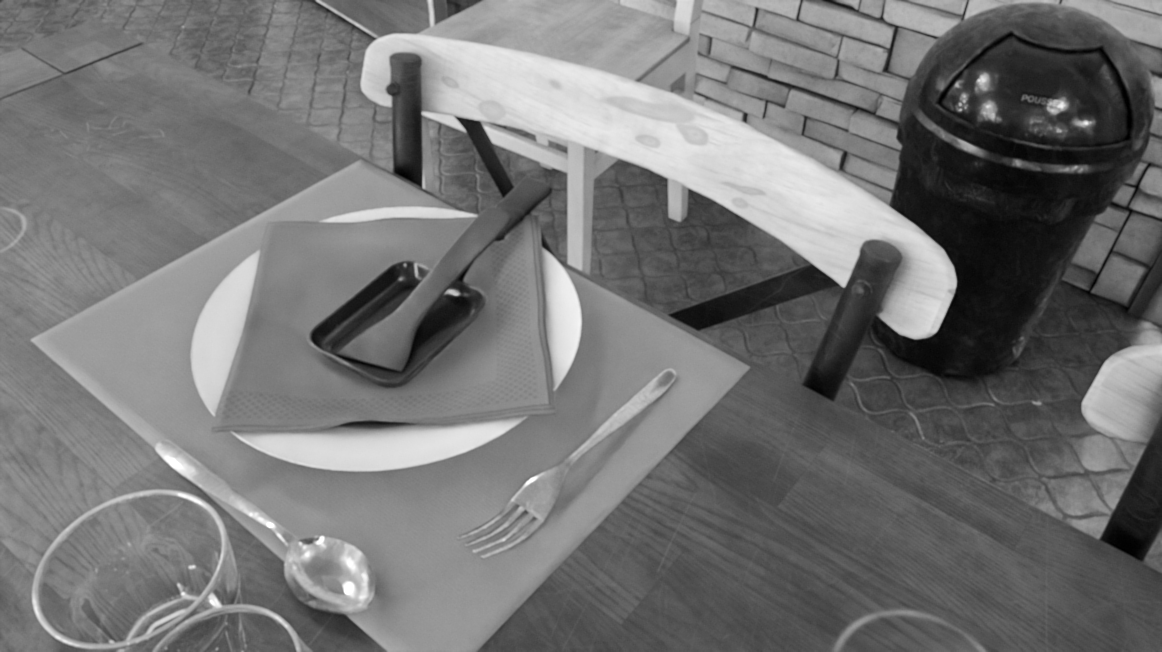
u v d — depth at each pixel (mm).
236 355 611
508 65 782
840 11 1908
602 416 608
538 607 507
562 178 2168
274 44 2630
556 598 511
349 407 592
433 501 556
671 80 1716
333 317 637
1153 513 545
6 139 837
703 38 2159
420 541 536
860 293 601
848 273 646
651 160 750
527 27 1720
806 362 1740
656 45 1676
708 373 638
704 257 1963
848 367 647
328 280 681
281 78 2489
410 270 681
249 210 765
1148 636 500
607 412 610
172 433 591
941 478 576
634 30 1718
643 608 507
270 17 2756
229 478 566
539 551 532
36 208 763
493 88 792
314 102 2401
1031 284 1547
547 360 609
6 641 487
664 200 2111
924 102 1455
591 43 1677
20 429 592
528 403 578
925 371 1728
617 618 503
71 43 973
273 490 560
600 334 664
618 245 1988
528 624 499
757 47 2064
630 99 747
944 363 1690
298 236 699
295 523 543
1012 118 1352
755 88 2134
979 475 1553
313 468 573
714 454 586
